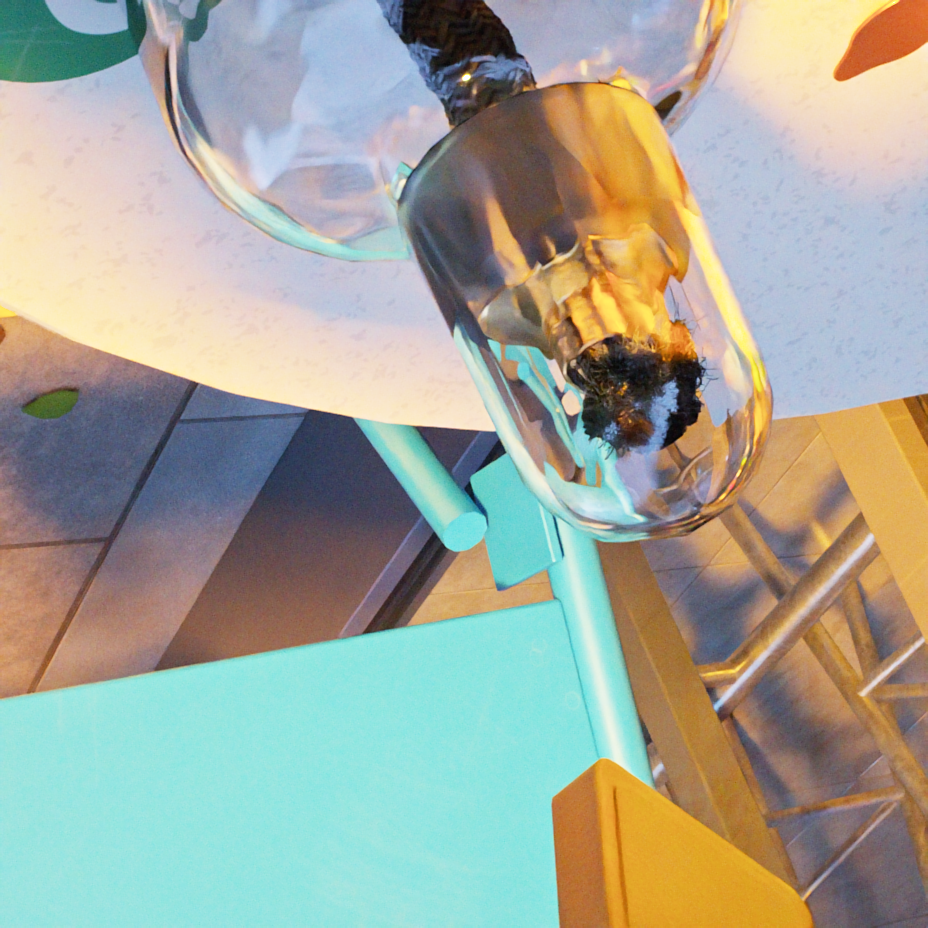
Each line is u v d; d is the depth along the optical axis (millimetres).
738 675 1953
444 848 755
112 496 1942
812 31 426
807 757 3044
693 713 1895
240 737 740
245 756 739
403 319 457
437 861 753
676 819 156
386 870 746
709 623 2576
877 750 3121
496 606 2357
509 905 758
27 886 703
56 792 714
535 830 768
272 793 739
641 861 149
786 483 2360
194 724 735
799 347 521
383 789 753
